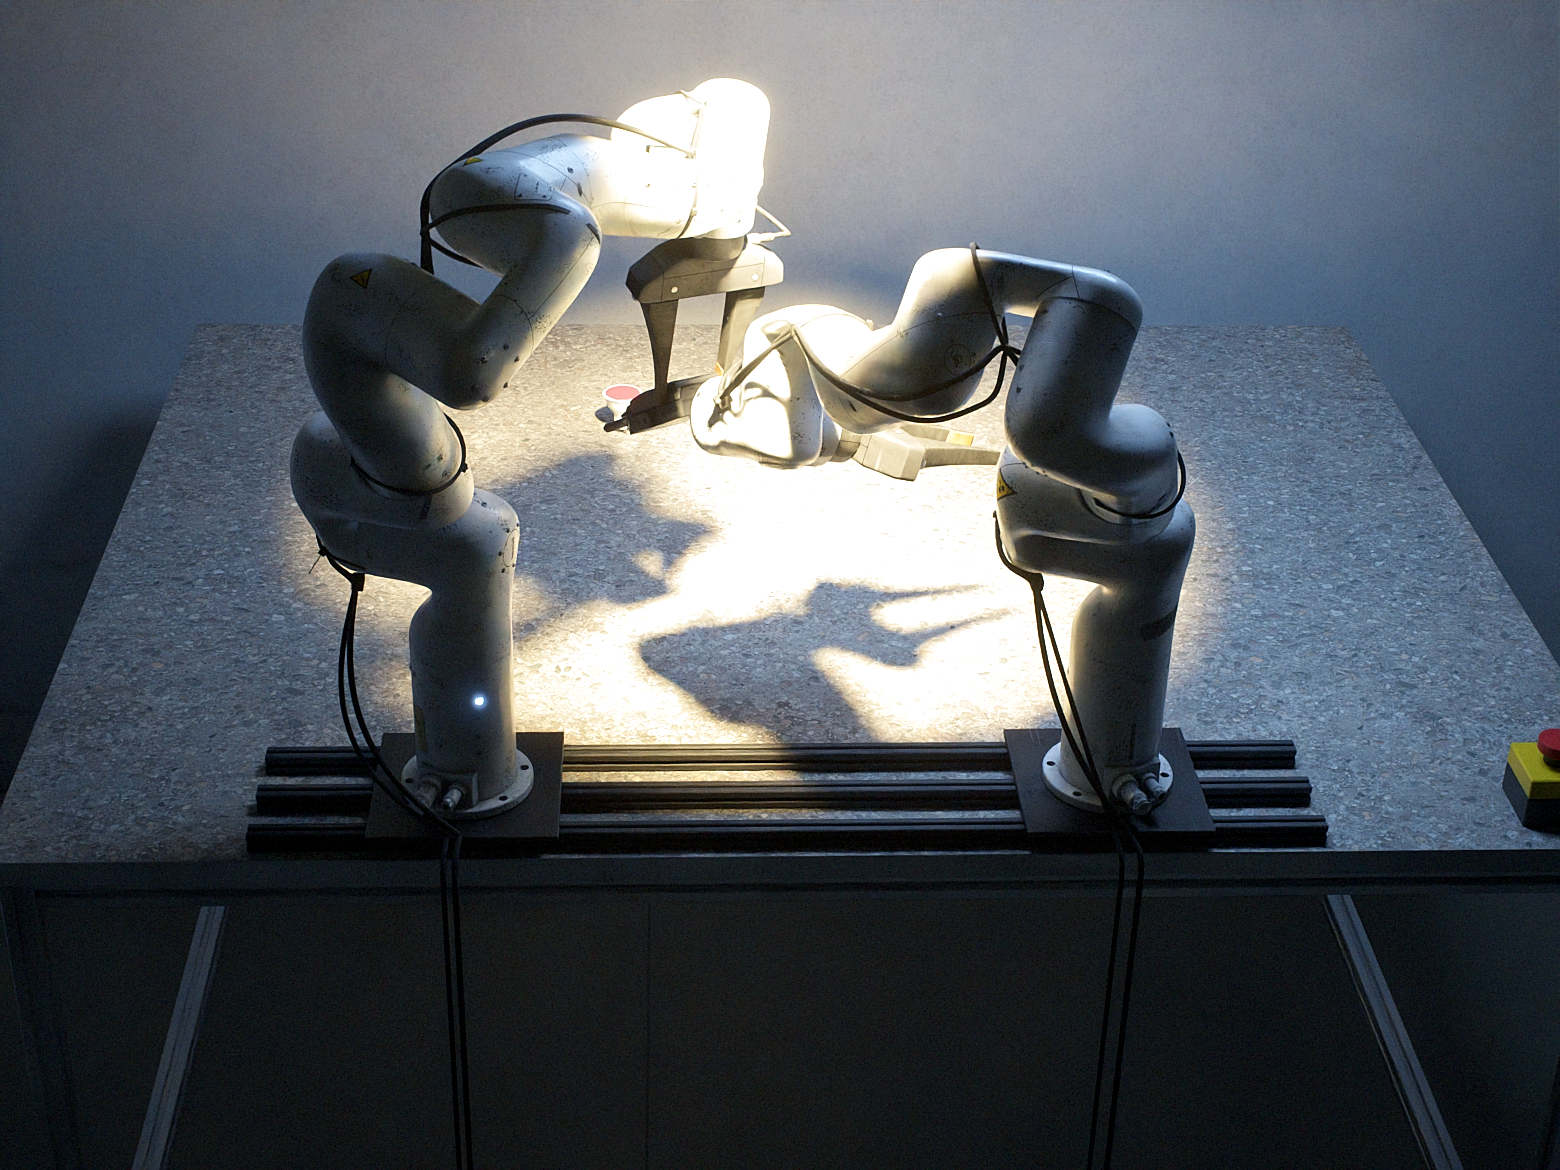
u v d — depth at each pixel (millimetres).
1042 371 1939
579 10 3313
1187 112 3418
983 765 2417
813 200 3460
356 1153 3191
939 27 3344
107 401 3570
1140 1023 3455
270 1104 3270
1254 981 3543
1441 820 2359
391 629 2632
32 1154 3177
